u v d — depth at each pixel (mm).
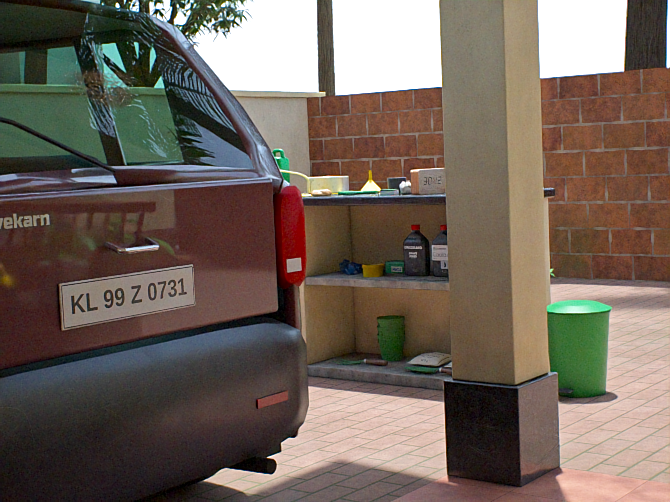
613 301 7192
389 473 3576
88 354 2542
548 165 8494
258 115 9344
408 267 5017
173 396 2661
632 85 8039
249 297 2888
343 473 3598
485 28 3318
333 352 5358
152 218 2620
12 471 2307
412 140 9212
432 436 4012
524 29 3379
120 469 2536
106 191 2512
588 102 8253
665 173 7952
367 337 5453
